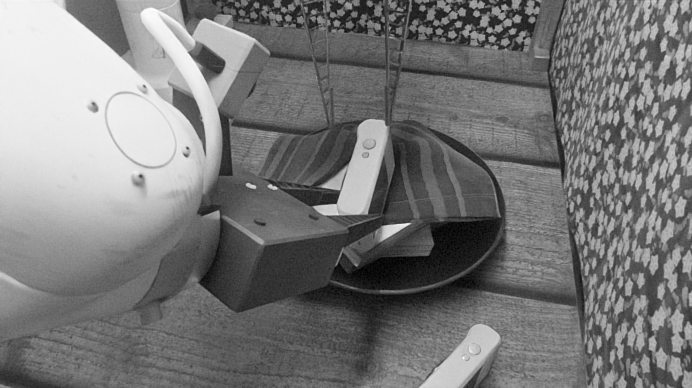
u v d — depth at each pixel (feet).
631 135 1.591
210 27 0.774
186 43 0.683
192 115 0.777
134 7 2.085
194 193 0.542
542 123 2.553
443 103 2.675
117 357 1.644
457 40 3.125
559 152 4.556
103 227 0.455
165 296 0.760
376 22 3.144
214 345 1.678
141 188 0.477
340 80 2.833
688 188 1.150
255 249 0.756
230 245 0.781
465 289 1.838
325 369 1.619
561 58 2.676
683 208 1.159
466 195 1.677
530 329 1.720
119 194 0.459
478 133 2.492
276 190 1.030
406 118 2.579
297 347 1.675
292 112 2.616
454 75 2.873
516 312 1.768
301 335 1.706
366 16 3.138
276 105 2.661
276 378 1.597
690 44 1.276
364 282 1.772
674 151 1.274
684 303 1.088
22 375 1.594
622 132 1.656
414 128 1.941
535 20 2.929
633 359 1.287
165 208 0.502
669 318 1.142
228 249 0.783
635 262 1.382
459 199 1.662
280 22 3.273
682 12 1.336
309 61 2.981
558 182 2.242
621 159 1.650
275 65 2.949
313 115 2.597
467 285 1.851
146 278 0.674
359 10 3.124
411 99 2.700
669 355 1.122
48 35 0.448
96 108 0.455
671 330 1.126
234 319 1.750
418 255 1.792
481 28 3.031
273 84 2.805
